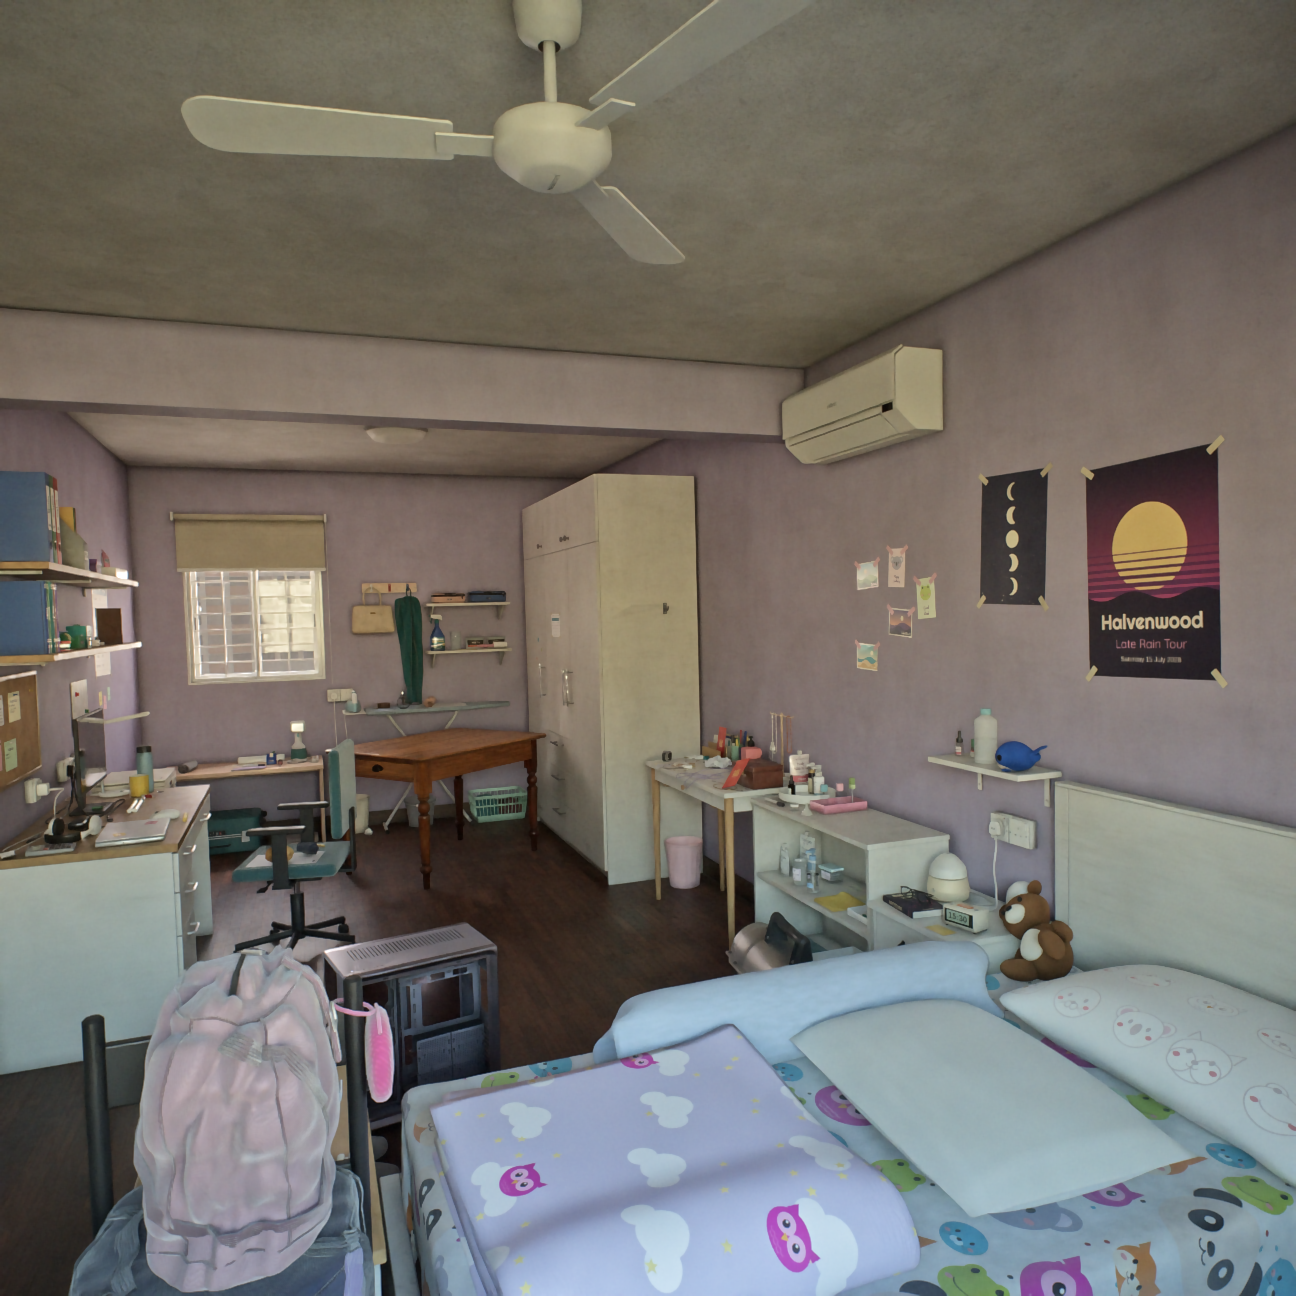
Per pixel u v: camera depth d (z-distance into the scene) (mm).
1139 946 2562
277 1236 1059
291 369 3468
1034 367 2914
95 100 1923
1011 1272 1501
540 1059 3263
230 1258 1041
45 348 3197
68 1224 2442
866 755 3876
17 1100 3085
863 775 3903
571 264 2879
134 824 3640
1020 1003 2264
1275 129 2167
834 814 3714
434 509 7085
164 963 3426
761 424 4150
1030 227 2689
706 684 5387
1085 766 2789
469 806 7255
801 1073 2165
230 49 1761
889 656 3695
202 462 6303
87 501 5117
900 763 3656
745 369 4112
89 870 3330
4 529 3237
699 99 1969
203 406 3371
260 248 2700
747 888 4964
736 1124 1701
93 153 2138
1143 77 1934
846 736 4013
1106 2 1689
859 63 1854
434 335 3573
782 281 3076
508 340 3661
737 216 2558
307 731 6832
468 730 6370
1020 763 2863
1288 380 2178
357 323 3406
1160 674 2531
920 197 2470
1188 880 2410
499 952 4302
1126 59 1868
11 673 3652
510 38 1746
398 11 1661
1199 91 1994
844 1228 1441
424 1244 1765
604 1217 1418
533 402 3789
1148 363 2528
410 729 7087
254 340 3421
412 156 1666
